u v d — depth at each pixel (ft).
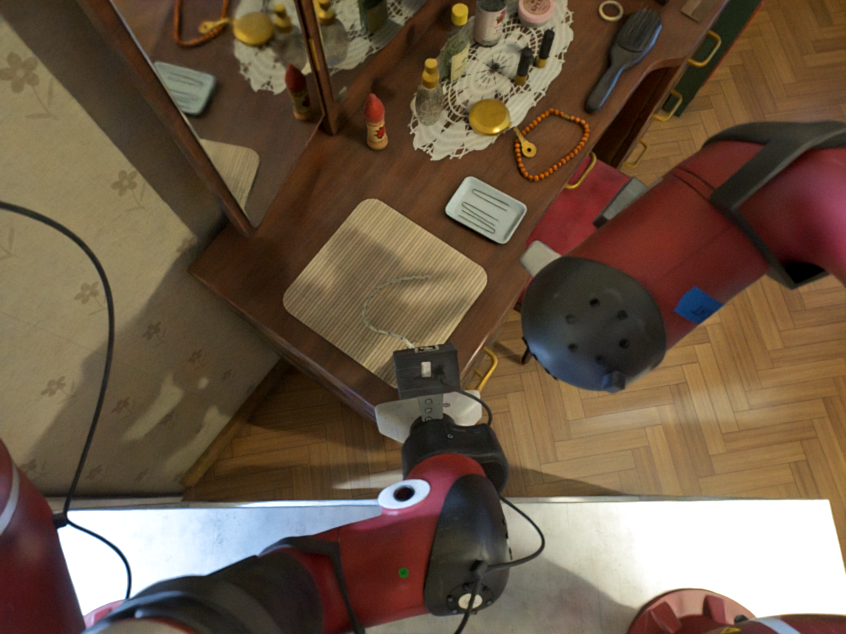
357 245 2.752
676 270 1.014
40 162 1.816
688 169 1.047
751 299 5.212
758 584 2.383
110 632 0.684
